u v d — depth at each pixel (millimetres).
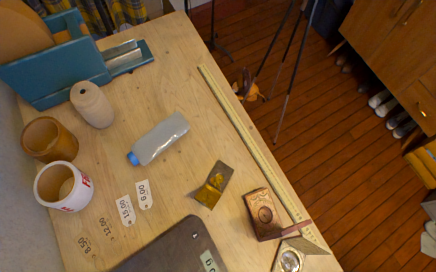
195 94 456
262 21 1801
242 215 383
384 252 1278
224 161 413
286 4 1892
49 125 372
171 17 520
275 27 1791
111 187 380
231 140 428
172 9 1241
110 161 395
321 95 1608
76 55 365
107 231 356
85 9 664
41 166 382
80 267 337
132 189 382
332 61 1723
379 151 1494
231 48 1681
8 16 294
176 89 456
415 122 1480
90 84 358
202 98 454
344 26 1488
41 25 331
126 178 388
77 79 399
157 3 1321
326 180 1393
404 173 1456
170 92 452
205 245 339
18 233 297
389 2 1210
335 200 1356
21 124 424
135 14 721
